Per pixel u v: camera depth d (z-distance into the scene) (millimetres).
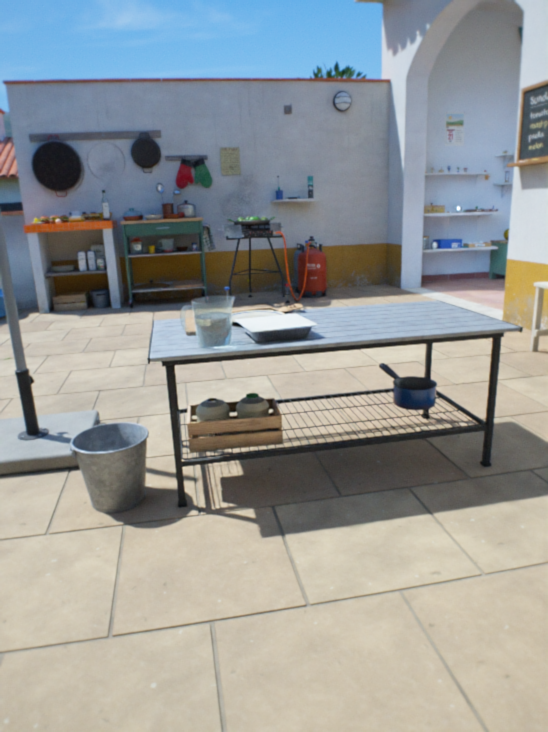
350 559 1365
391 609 1185
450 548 1390
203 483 1786
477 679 994
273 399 1814
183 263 5756
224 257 5819
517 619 1136
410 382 2001
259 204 5730
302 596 1239
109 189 5411
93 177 5352
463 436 2063
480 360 3057
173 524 1552
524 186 3660
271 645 1099
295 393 2630
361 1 5585
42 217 5167
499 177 6141
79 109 5155
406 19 5110
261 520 1556
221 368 3105
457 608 1178
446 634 1107
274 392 2657
